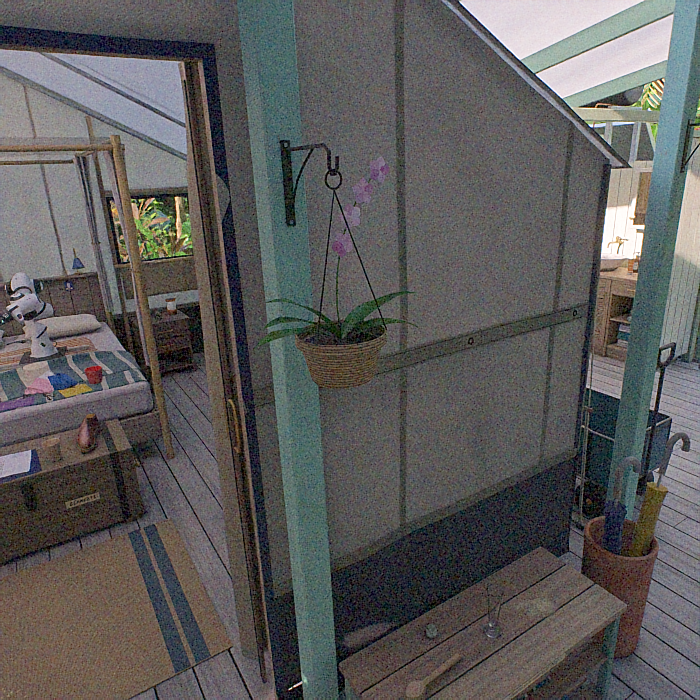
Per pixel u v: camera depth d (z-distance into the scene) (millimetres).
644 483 2733
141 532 2830
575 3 3067
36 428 3133
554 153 1828
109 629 2225
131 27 1077
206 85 1168
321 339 1087
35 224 4610
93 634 2204
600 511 2737
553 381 2178
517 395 2069
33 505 2617
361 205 1474
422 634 1599
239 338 1363
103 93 3828
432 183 1582
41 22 991
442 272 1697
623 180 5055
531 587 1760
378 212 1506
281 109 1093
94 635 2198
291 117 1109
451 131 1567
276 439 1517
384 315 1605
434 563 2061
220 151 1222
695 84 1818
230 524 1793
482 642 1564
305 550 1440
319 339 1088
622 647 1980
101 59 3044
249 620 1920
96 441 2897
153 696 1934
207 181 1364
